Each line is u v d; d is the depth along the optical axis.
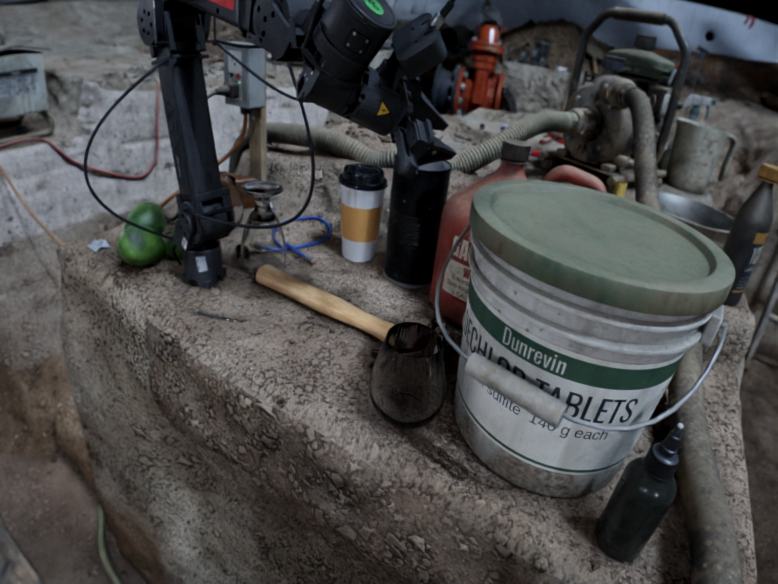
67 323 0.791
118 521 0.997
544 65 4.316
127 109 1.478
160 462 0.823
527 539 0.407
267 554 0.759
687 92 3.870
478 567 0.434
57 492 1.235
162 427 0.763
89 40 3.212
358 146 0.975
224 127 1.853
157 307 0.644
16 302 1.271
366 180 0.776
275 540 0.731
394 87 0.461
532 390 0.364
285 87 2.086
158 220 0.772
